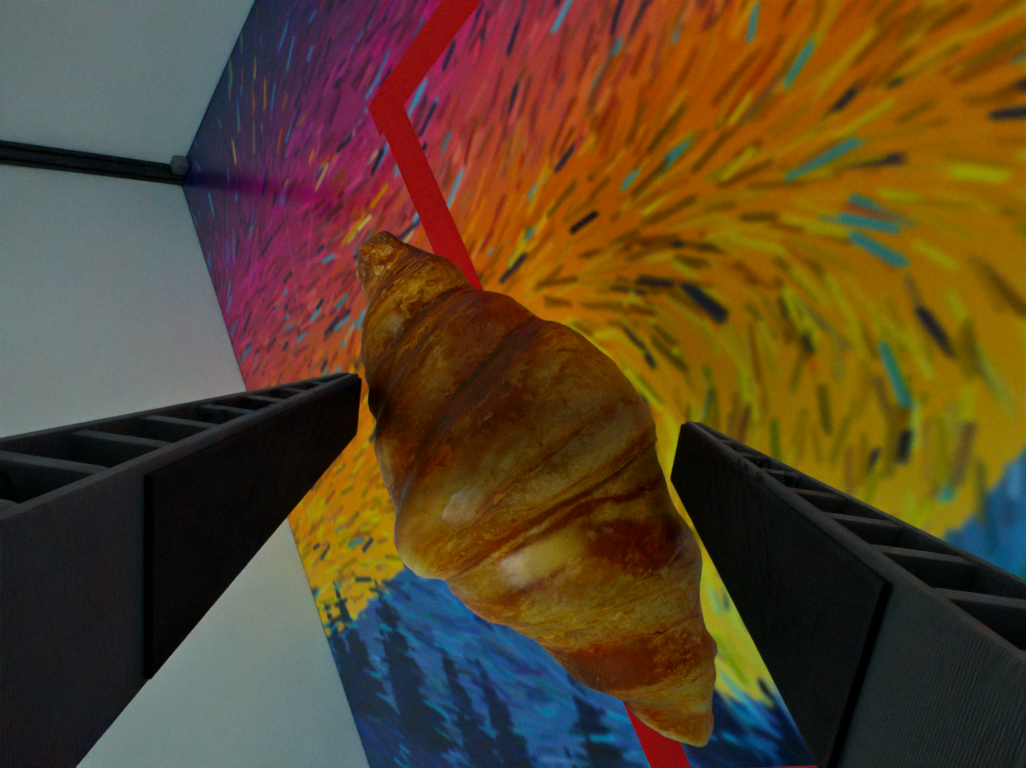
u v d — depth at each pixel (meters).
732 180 0.331
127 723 0.545
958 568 0.067
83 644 0.056
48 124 0.689
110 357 0.677
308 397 0.109
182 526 0.069
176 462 0.067
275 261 0.682
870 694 0.061
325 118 0.587
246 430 0.084
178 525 0.068
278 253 0.676
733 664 0.362
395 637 0.602
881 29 0.277
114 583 0.059
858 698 0.063
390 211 0.534
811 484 0.096
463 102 0.461
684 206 0.352
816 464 0.318
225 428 0.079
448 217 0.485
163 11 0.624
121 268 0.730
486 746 0.526
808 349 0.315
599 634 0.122
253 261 0.718
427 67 0.483
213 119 0.751
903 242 0.281
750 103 0.320
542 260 0.426
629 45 0.364
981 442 0.269
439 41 0.471
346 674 0.676
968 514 0.275
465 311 0.133
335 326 0.613
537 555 0.119
